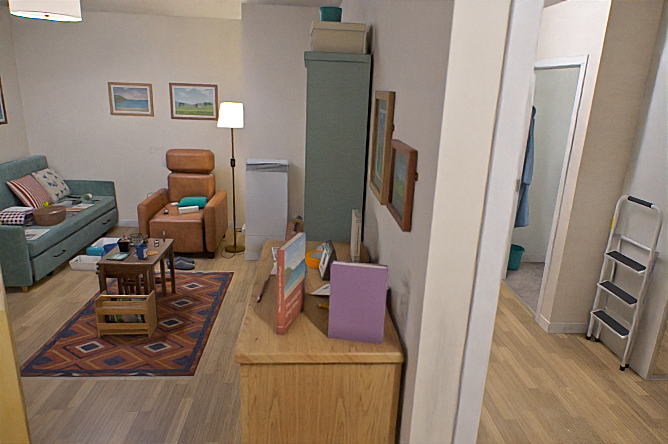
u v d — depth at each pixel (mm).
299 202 4735
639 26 3007
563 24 3495
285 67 4349
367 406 1255
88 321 3501
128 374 2893
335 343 1227
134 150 5543
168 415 2560
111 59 5237
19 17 5054
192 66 5316
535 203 4965
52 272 4269
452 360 1125
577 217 3366
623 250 3302
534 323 3768
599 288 3424
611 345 3409
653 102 3045
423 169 1102
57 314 3593
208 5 4357
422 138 1117
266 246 1940
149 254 3528
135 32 5174
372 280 1186
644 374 3077
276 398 1228
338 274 1197
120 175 5617
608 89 3112
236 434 2443
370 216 1958
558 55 3556
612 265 3416
